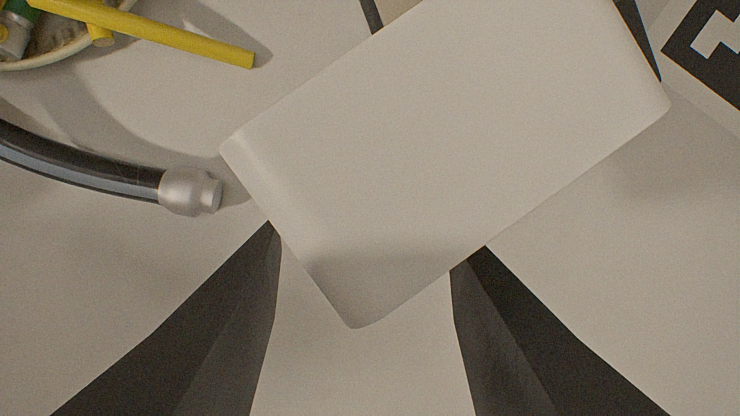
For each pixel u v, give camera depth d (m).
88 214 0.233
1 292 0.234
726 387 0.244
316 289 0.237
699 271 0.241
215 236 0.235
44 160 0.204
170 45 0.210
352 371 0.239
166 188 0.211
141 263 0.234
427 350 0.240
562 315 0.240
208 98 0.231
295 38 0.231
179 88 0.231
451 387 0.241
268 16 0.230
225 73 0.231
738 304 0.242
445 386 0.241
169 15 0.229
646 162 0.237
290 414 0.240
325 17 0.230
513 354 0.072
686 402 0.244
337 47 0.231
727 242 0.240
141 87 0.230
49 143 0.207
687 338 0.242
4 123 0.202
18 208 0.232
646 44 0.226
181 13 0.229
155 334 0.069
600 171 0.237
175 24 0.229
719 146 0.238
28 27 0.206
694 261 0.240
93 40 0.202
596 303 0.240
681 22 0.234
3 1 0.208
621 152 0.237
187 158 0.232
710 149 0.238
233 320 0.075
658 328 0.242
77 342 0.236
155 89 0.230
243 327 0.080
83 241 0.233
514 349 0.071
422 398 0.241
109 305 0.235
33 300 0.234
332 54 0.231
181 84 0.231
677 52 0.234
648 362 0.242
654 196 0.238
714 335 0.242
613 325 0.241
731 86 0.236
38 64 0.211
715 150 0.238
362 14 0.231
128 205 0.233
